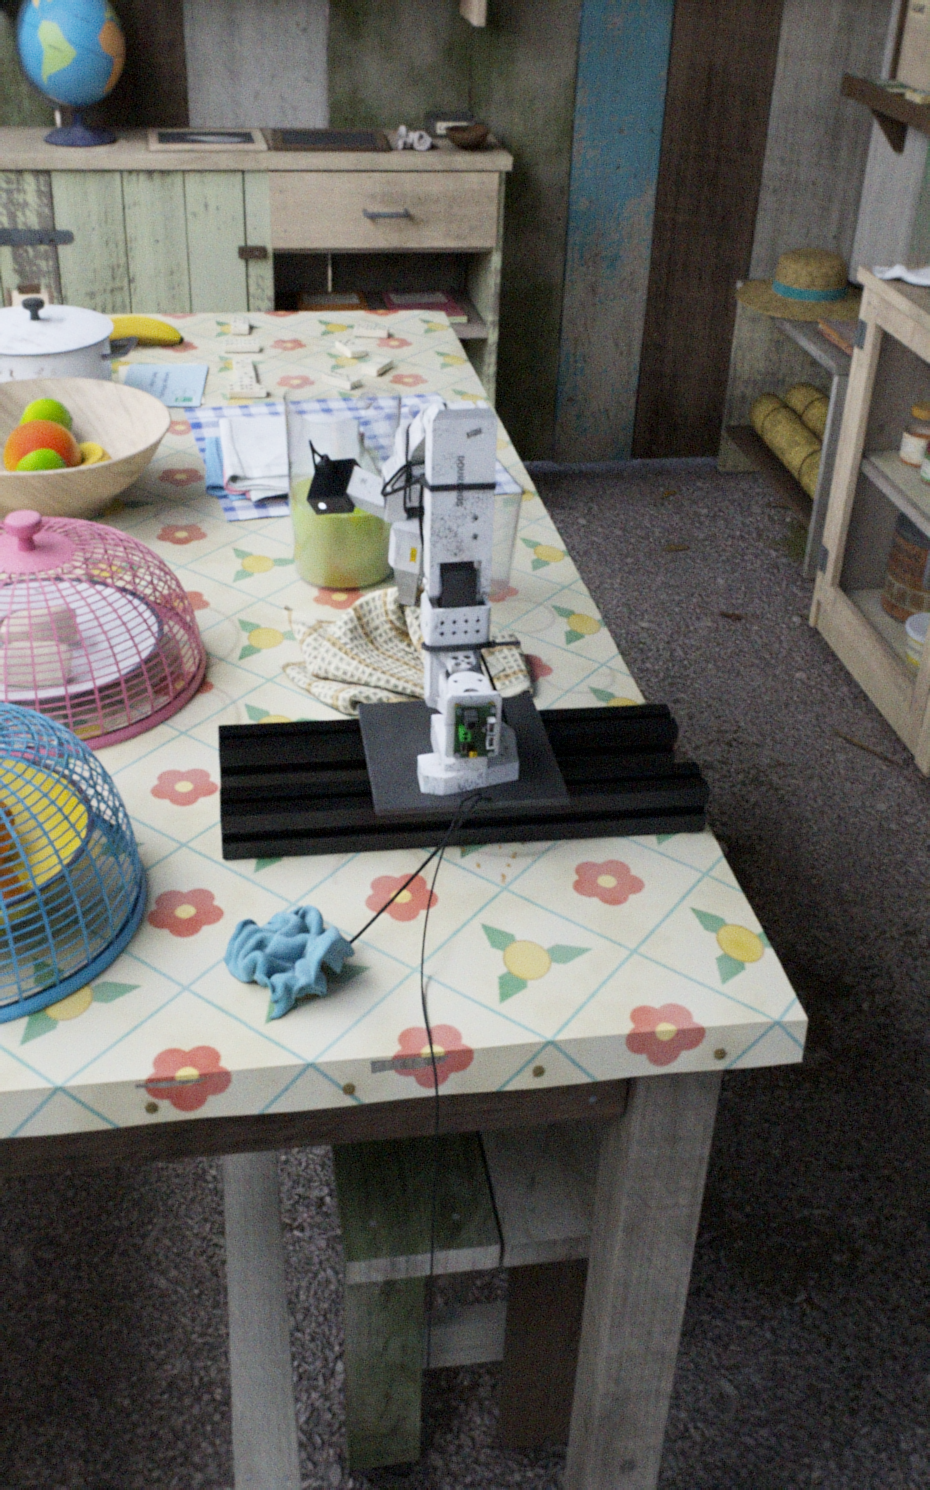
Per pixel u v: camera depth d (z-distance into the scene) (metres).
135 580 1.573
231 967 1.053
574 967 1.075
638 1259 1.185
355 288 3.705
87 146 3.221
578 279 3.785
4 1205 1.899
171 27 3.353
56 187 3.182
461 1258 1.291
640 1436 1.301
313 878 1.153
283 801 1.164
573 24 3.487
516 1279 1.505
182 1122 1.055
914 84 3.464
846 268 3.626
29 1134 0.972
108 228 3.240
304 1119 1.073
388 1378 1.547
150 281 3.310
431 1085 1.012
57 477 1.580
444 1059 1.003
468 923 1.114
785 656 3.208
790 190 3.762
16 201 3.183
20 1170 1.052
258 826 1.155
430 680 1.220
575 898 1.144
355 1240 1.287
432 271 3.715
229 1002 1.032
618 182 3.683
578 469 4.068
